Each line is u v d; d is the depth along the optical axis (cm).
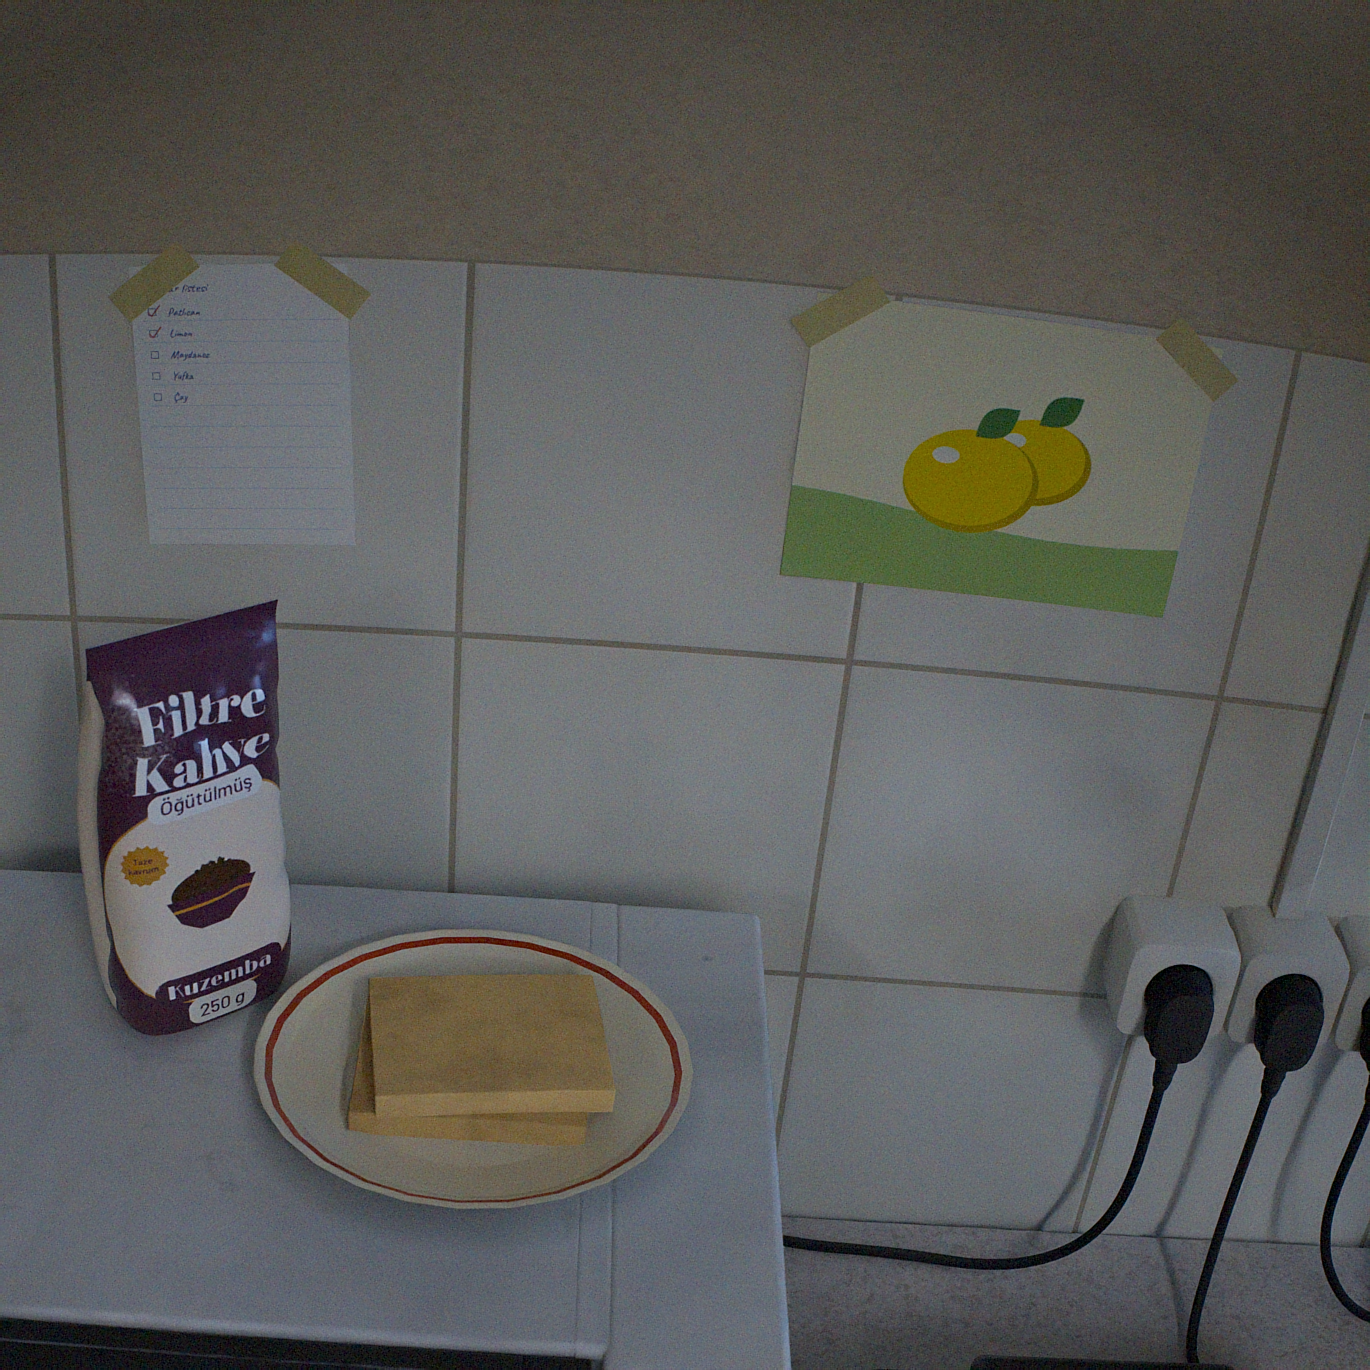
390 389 95.0
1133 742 106.5
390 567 101.2
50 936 102.3
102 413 95.8
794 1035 119.9
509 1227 88.5
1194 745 106.5
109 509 99.2
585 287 91.5
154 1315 83.3
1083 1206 128.1
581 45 83.8
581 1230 88.7
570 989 96.5
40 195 88.4
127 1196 88.4
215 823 91.4
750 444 96.5
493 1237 88.0
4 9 82.2
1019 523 98.5
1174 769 107.5
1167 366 92.6
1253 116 84.1
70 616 103.1
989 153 86.4
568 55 84.1
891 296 91.3
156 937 92.9
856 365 93.5
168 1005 95.5
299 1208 88.6
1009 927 114.5
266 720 90.2
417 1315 84.3
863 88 84.7
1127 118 84.8
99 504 99.0
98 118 86.0
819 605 102.1
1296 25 80.9
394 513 99.3
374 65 84.5
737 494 98.2
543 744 107.8
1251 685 103.9
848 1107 123.3
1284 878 110.7
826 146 86.6
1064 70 83.5
